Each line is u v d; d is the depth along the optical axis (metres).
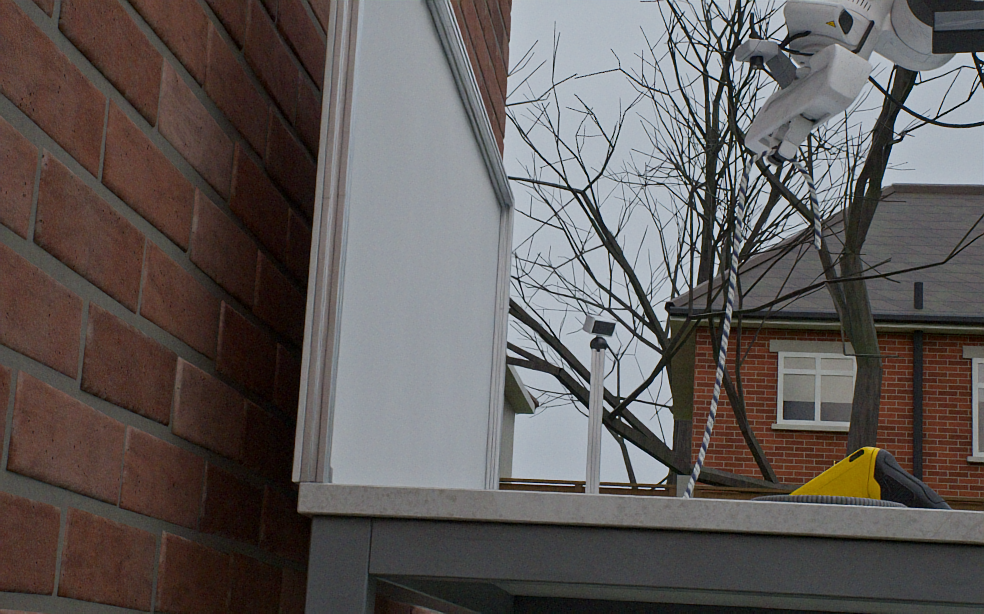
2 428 1.096
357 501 1.431
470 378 2.570
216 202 1.564
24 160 1.117
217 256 1.561
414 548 1.429
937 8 1.990
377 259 1.766
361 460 1.716
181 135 1.448
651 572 1.408
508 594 2.632
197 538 1.542
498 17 3.655
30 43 1.123
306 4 1.894
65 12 1.177
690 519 1.404
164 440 1.435
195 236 1.492
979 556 1.388
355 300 1.656
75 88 1.204
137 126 1.337
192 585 1.519
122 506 1.332
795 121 2.006
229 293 1.614
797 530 1.394
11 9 1.092
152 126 1.376
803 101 1.991
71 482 1.216
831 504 1.398
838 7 1.995
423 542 1.429
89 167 1.236
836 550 1.398
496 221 2.845
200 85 1.502
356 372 1.674
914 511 1.390
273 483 1.815
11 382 1.112
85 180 1.231
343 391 1.613
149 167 1.362
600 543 1.416
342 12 1.524
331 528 1.439
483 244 2.675
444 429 2.308
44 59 1.147
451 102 2.268
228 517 1.635
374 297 1.756
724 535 1.409
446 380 2.310
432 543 1.429
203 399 1.532
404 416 1.972
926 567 1.389
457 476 2.459
